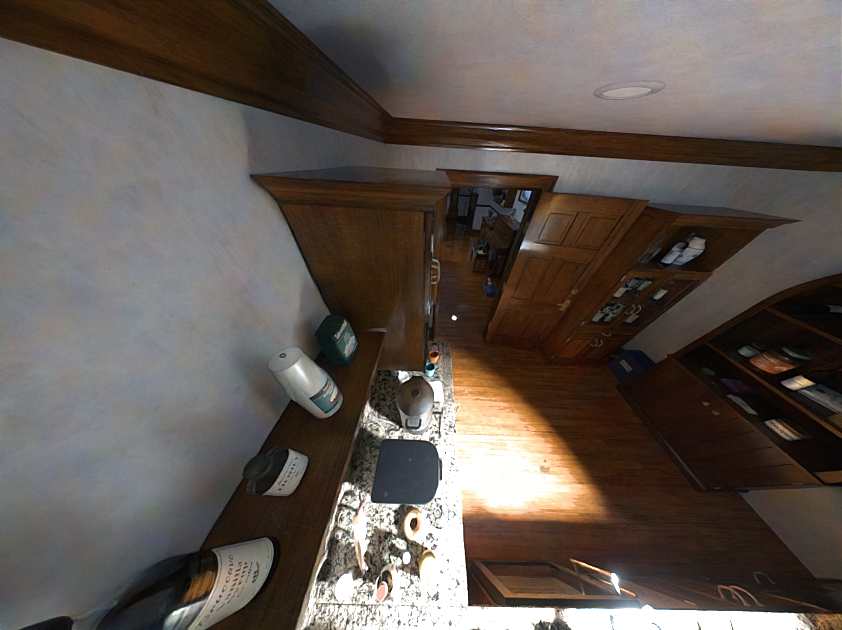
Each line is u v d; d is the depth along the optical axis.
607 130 1.207
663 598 0.913
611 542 1.429
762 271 1.622
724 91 0.549
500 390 2.337
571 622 0.692
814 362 1.381
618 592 0.801
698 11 0.286
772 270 1.575
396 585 0.733
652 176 1.476
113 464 0.238
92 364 0.220
